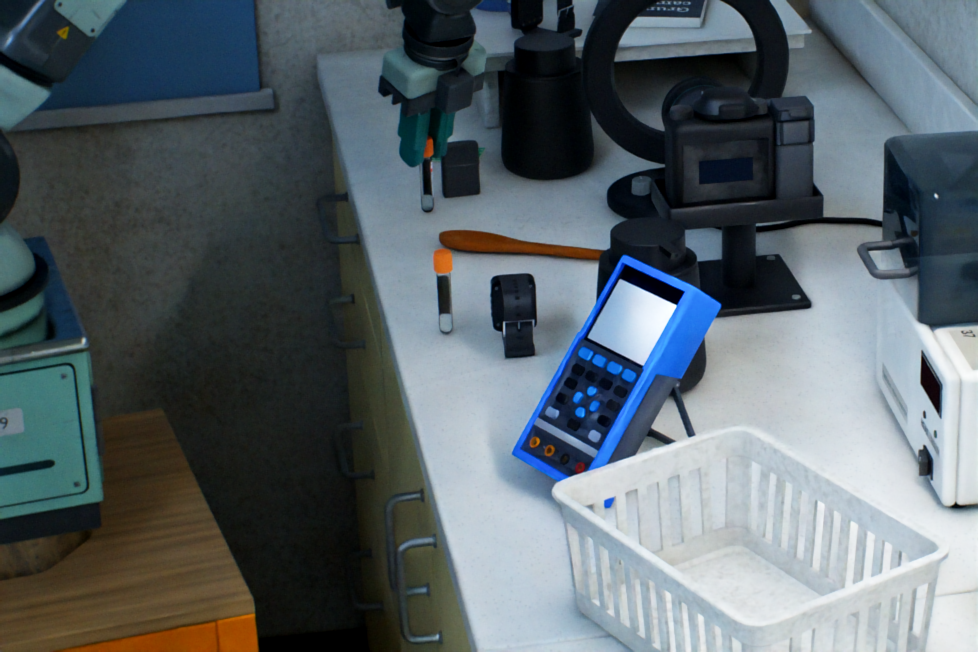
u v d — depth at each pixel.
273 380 3.229
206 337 3.185
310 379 3.240
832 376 2.241
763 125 2.330
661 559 1.914
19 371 2.168
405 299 2.396
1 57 2.125
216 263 3.150
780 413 2.175
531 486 2.054
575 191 2.649
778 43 2.561
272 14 3.044
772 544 1.920
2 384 2.163
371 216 2.588
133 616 2.215
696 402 2.195
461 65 2.495
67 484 2.221
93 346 3.155
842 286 2.422
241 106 3.059
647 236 2.169
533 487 2.053
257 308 3.186
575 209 2.603
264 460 3.269
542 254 2.495
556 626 1.855
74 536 2.318
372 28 3.079
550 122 2.649
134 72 3.018
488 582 1.913
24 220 3.071
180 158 3.087
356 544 3.346
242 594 2.252
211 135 3.085
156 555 2.315
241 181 3.116
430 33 2.434
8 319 2.178
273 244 3.158
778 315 2.361
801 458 1.879
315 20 3.059
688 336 2.020
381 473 2.763
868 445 2.119
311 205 3.150
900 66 2.822
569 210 2.601
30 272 2.202
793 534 1.896
